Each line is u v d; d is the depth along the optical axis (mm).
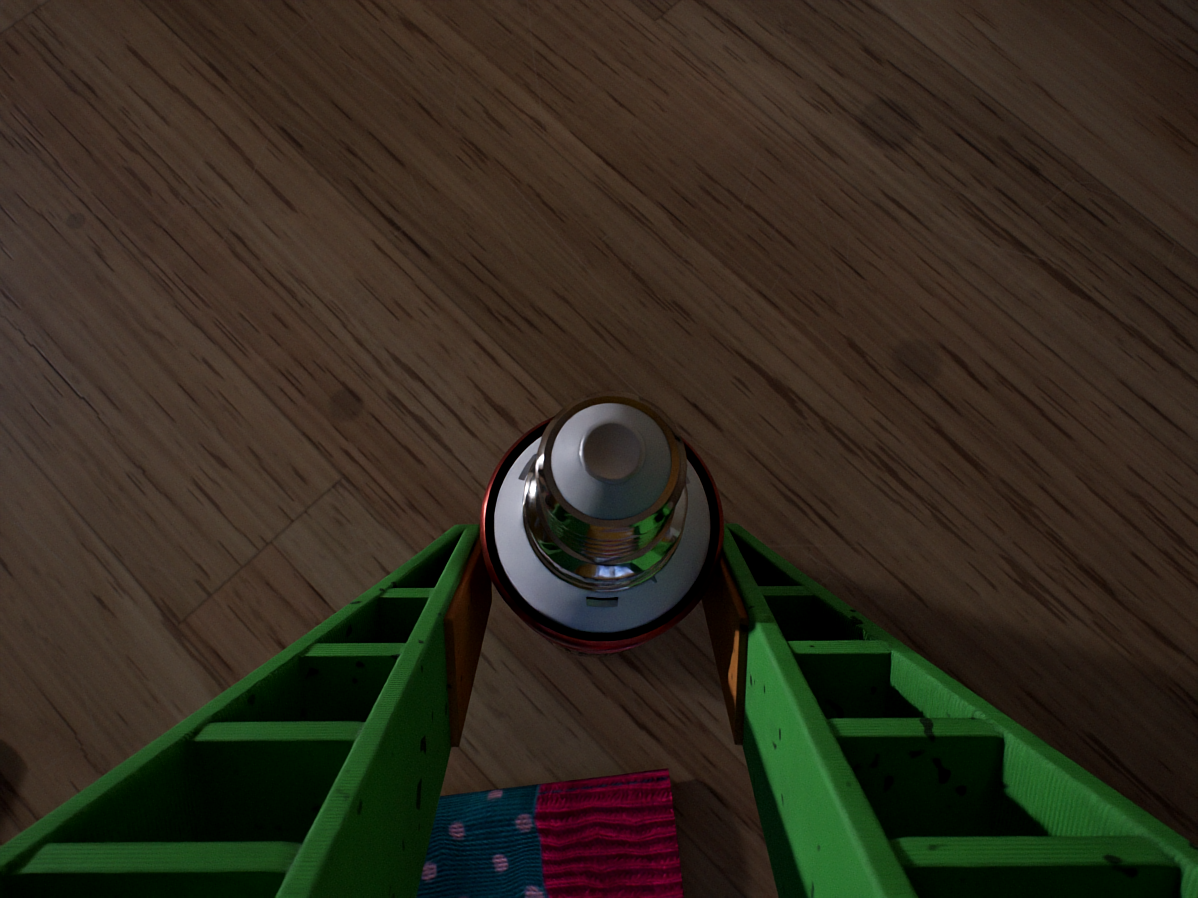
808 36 203
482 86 197
